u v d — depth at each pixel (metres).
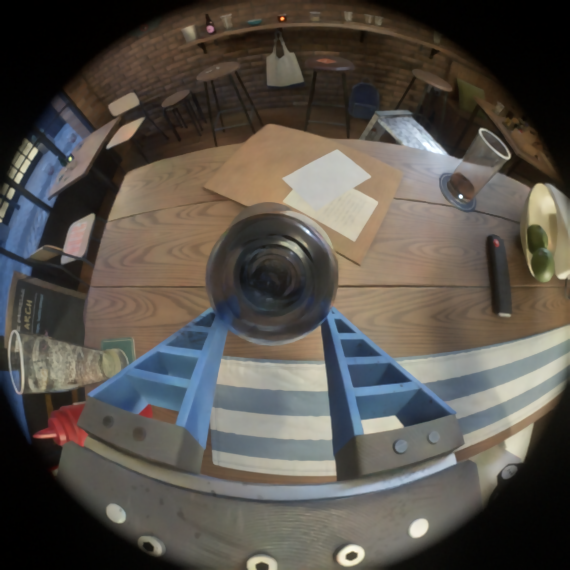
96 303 0.335
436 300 0.278
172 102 1.345
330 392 0.080
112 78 0.998
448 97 1.174
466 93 0.962
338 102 1.687
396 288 0.289
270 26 0.763
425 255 0.295
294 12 0.725
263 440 0.255
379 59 1.087
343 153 0.350
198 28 0.794
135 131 1.379
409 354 0.265
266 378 0.277
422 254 0.296
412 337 0.270
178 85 1.381
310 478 0.234
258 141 0.377
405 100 1.473
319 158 0.351
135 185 0.397
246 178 0.354
